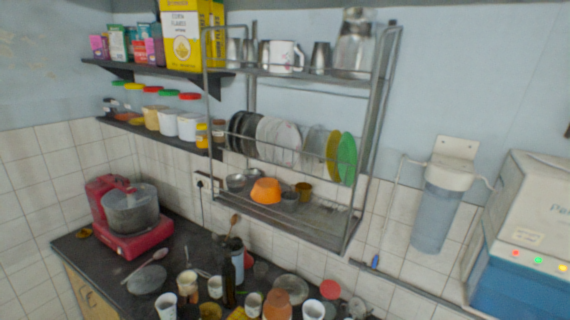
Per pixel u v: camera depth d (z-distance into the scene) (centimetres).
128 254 132.8
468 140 76.9
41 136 132.9
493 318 70.6
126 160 174.6
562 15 60.0
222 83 120.6
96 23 141.8
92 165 157.1
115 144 165.8
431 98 78.8
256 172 121.9
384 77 83.3
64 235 152.4
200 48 99.0
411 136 85.1
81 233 151.7
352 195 74.8
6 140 122.2
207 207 156.8
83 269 130.7
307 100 100.7
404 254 98.8
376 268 107.4
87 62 135.0
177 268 134.3
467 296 76.7
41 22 123.0
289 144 98.8
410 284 101.0
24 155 129.1
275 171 119.5
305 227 97.4
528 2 62.2
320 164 105.7
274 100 108.6
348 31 69.3
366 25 68.1
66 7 129.4
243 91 115.6
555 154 68.1
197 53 99.9
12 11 114.2
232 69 89.4
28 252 140.4
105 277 127.0
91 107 149.7
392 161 90.9
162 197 181.3
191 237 156.2
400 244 98.4
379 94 85.7
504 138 72.7
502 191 68.3
